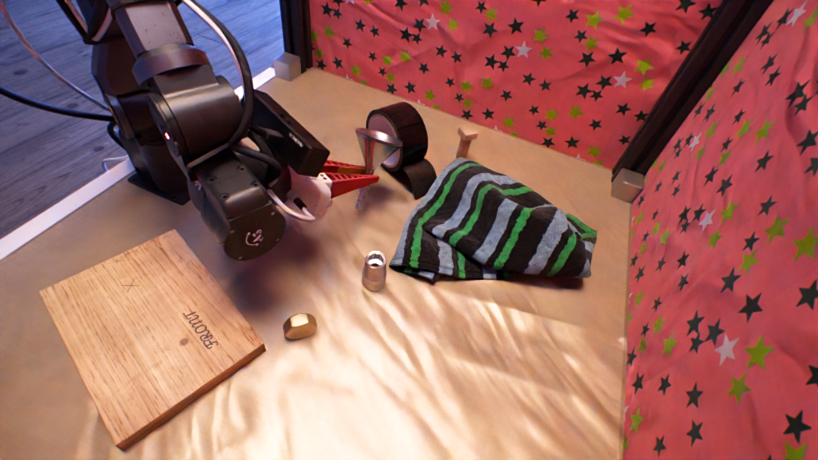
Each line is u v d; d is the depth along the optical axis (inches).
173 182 21.20
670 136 24.23
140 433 13.89
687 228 18.04
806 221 11.47
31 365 15.29
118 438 13.46
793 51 15.42
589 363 18.39
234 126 13.00
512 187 23.37
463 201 22.39
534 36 24.96
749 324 12.05
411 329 18.36
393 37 28.61
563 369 18.03
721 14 19.80
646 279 20.05
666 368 15.35
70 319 15.89
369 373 16.77
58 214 20.18
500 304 19.90
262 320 17.71
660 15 21.81
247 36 95.20
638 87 24.57
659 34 22.39
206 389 15.25
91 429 14.17
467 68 27.99
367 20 28.53
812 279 10.50
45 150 62.16
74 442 13.85
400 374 16.91
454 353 17.86
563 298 20.65
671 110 23.59
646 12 21.97
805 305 10.39
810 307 10.23
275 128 15.33
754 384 10.99
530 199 23.20
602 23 23.10
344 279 19.68
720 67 21.01
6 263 17.93
